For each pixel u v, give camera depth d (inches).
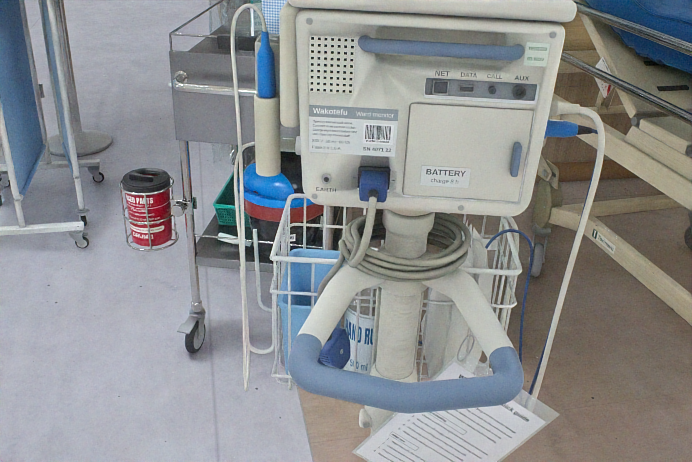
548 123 29.26
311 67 26.08
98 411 71.34
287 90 27.04
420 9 24.73
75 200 113.01
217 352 80.59
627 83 67.08
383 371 35.09
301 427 70.65
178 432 69.30
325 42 25.60
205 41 73.04
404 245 31.27
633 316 90.19
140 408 72.02
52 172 122.18
